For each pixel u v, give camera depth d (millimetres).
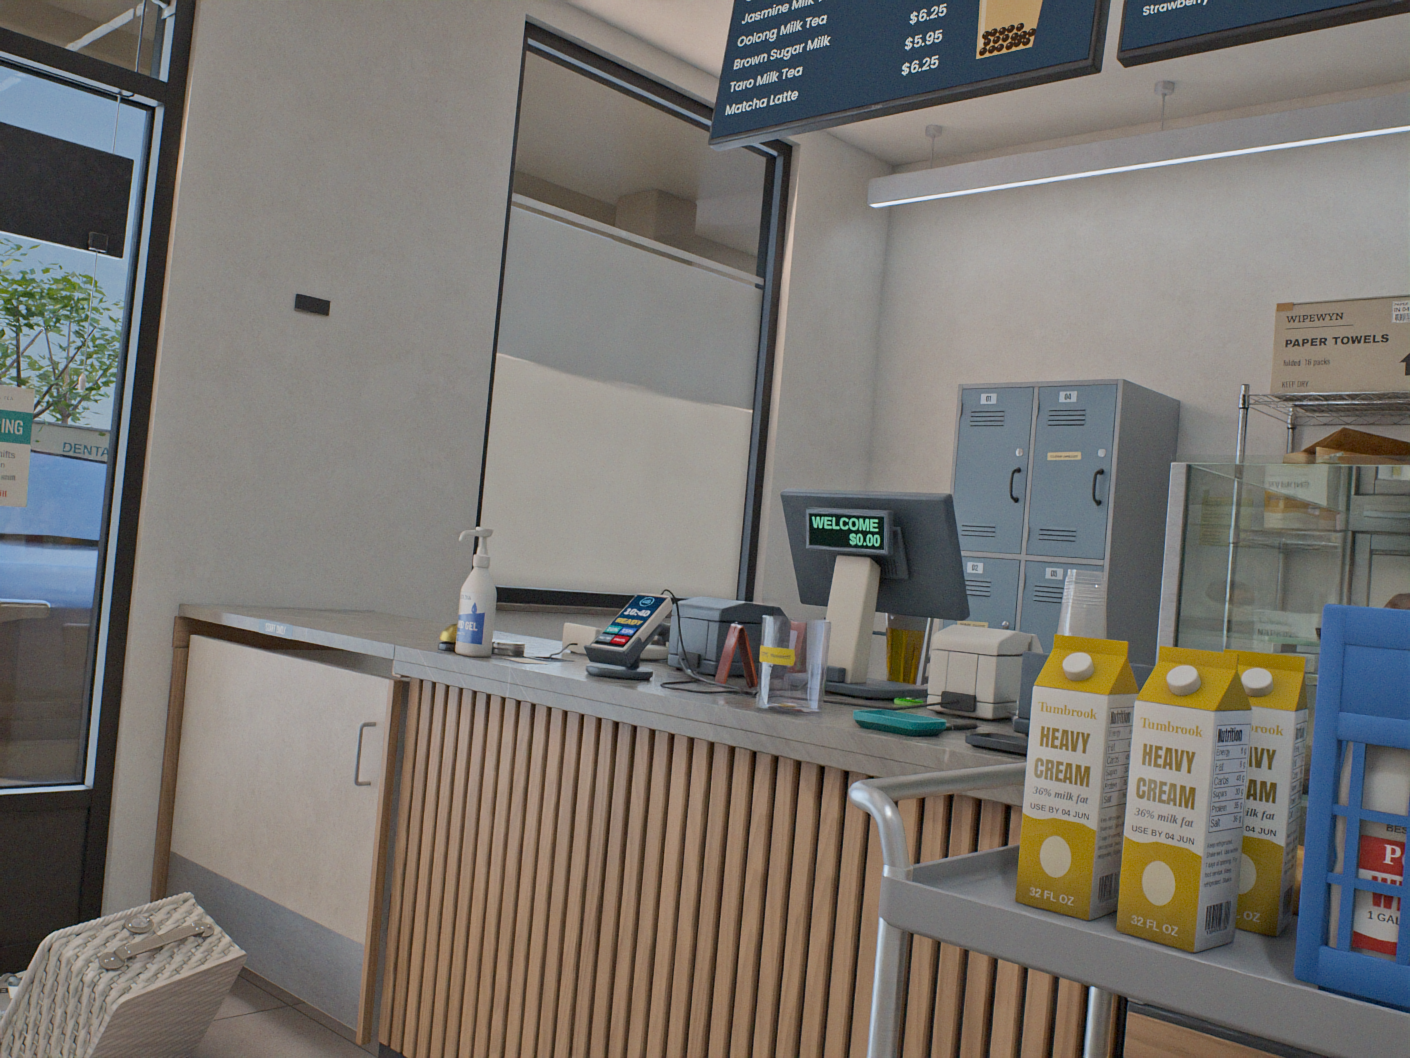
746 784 1947
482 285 3843
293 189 3381
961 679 2093
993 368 4940
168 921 2590
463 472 3822
